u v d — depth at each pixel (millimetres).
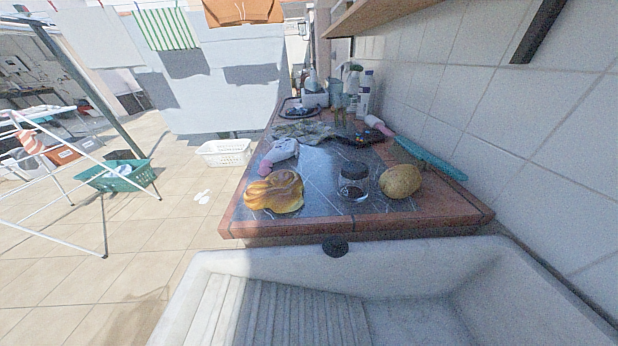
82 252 1315
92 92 1947
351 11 522
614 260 232
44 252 1336
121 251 1300
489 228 403
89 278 1146
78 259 1267
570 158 262
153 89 2110
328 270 357
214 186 1906
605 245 238
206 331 280
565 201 271
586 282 258
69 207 1764
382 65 835
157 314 955
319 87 1198
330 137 750
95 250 1322
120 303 1012
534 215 311
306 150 675
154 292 1050
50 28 3585
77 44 1524
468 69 408
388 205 411
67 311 995
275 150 598
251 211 423
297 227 384
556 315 260
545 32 272
